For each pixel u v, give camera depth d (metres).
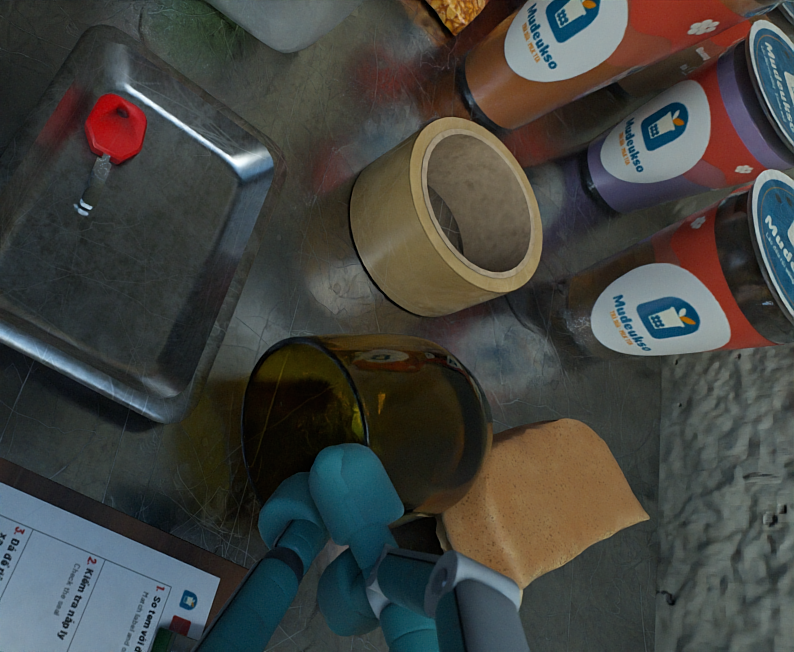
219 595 0.274
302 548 0.205
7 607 0.233
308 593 0.297
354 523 0.195
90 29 0.295
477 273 0.338
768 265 0.338
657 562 0.447
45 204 0.277
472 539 0.293
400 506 0.201
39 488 0.249
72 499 0.254
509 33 0.417
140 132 0.302
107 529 0.257
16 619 0.234
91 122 0.291
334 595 0.208
